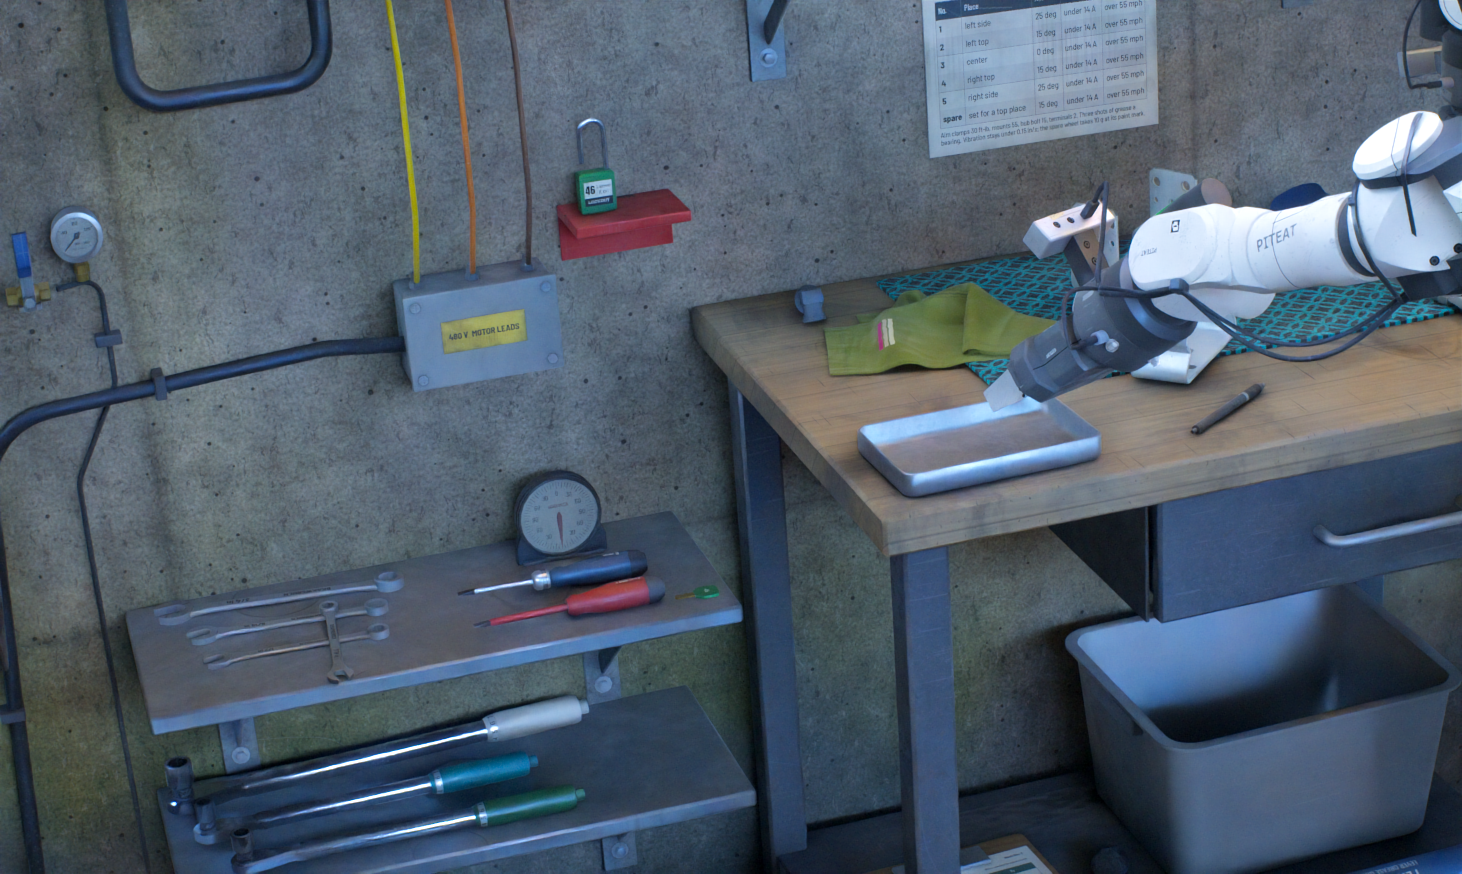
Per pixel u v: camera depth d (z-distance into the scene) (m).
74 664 2.942
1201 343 2.762
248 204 2.827
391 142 2.850
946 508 2.463
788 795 3.166
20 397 2.823
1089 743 3.375
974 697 3.301
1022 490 2.482
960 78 3.015
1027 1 3.007
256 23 2.764
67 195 2.766
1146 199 3.138
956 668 3.279
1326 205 2.132
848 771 3.283
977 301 2.847
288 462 2.937
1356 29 3.145
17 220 2.759
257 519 2.949
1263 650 3.302
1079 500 2.500
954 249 3.087
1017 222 3.099
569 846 3.204
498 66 2.857
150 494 2.903
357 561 3.001
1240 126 3.143
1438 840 3.106
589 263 2.963
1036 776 3.368
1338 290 2.895
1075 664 3.328
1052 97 3.056
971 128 3.039
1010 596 3.267
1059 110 3.064
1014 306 2.915
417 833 2.871
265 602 2.922
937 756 2.582
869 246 3.055
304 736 3.054
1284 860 3.075
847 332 2.880
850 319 2.925
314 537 2.976
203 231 2.822
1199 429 2.568
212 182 2.807
